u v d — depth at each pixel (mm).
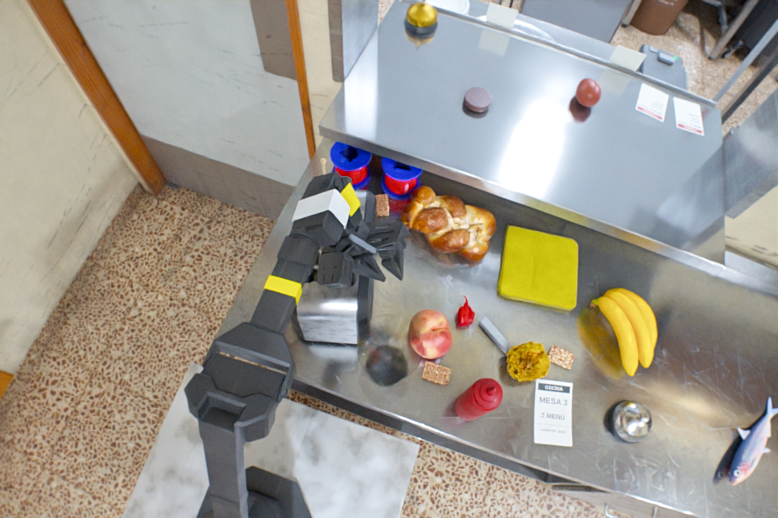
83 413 1633
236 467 493
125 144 1756
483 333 968
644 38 2877
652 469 860
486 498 1619
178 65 1332
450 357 940
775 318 1029
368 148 988
